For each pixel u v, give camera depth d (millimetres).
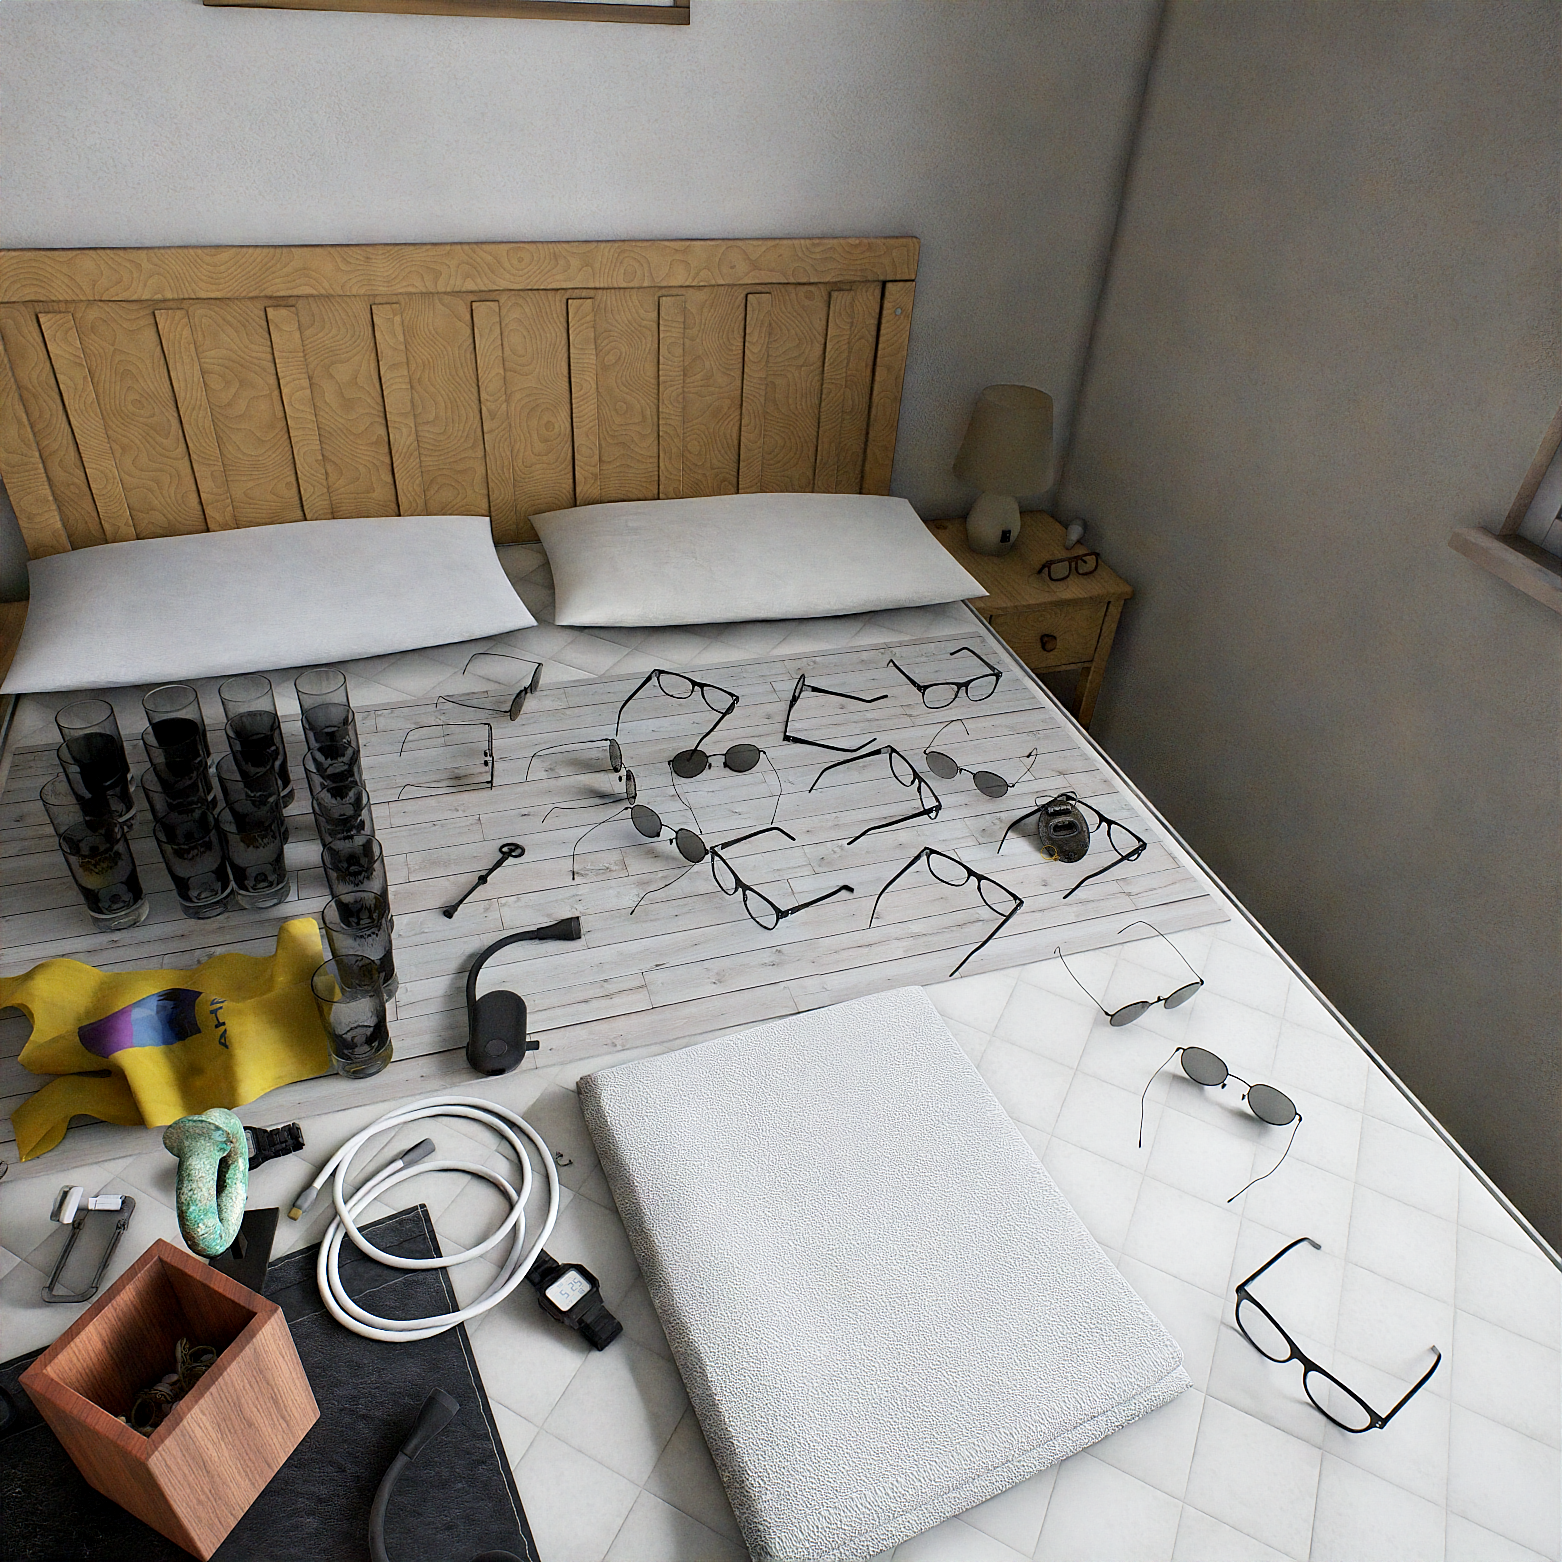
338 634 1667
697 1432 927
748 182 1930
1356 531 1746
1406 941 1770
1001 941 1376
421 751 1592
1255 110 1813
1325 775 1878
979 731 1714
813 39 1835
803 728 1692
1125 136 2084
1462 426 1552
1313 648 1862
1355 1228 1108
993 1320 982
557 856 1443
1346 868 1864
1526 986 1584
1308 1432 957
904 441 2308
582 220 1885
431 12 1646
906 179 2008
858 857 1477
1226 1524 898
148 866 1384
